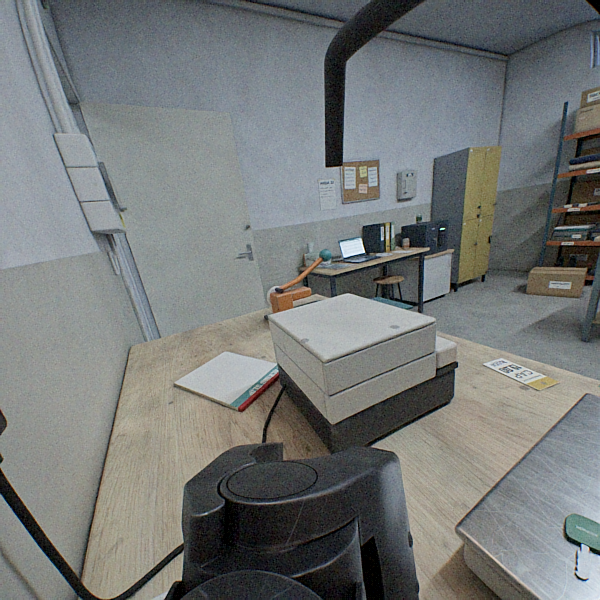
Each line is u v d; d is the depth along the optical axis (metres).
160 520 0.316
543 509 0.228
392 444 0.365
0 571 0.185
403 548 0.123
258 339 0.761
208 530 0.085
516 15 2.769
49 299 0.396
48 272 0.423
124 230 1.017
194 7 2.004
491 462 0.327
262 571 0.073
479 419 0.389
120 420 0.501
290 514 0.090
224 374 0.584
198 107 2.137
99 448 0.417
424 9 2.523
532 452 0.277
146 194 1.957
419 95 3.109
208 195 2.143
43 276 0.401
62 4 1.696
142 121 1.867
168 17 1.949
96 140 1.781
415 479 0.317
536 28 3.045
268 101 2.366
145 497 0.346
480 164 3.217
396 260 2.699
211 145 2.083
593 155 2.894
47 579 0.231
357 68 2.688
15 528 0.214
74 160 0.778
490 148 3.234
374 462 0.123
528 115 3.599
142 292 2.117
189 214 2.109
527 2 2.562
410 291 3.280
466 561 0.231
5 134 0.429
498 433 0.364
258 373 0.567
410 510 0.288
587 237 3.119
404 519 0.132
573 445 0.279
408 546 0.130
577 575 0.183
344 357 0.310
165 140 1.945
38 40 0.738
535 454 0.275
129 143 1.859
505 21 2.859
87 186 0.802
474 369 0.500
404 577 0.117
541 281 3.060
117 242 1.978
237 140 2.312
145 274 2.059
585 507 0.225
